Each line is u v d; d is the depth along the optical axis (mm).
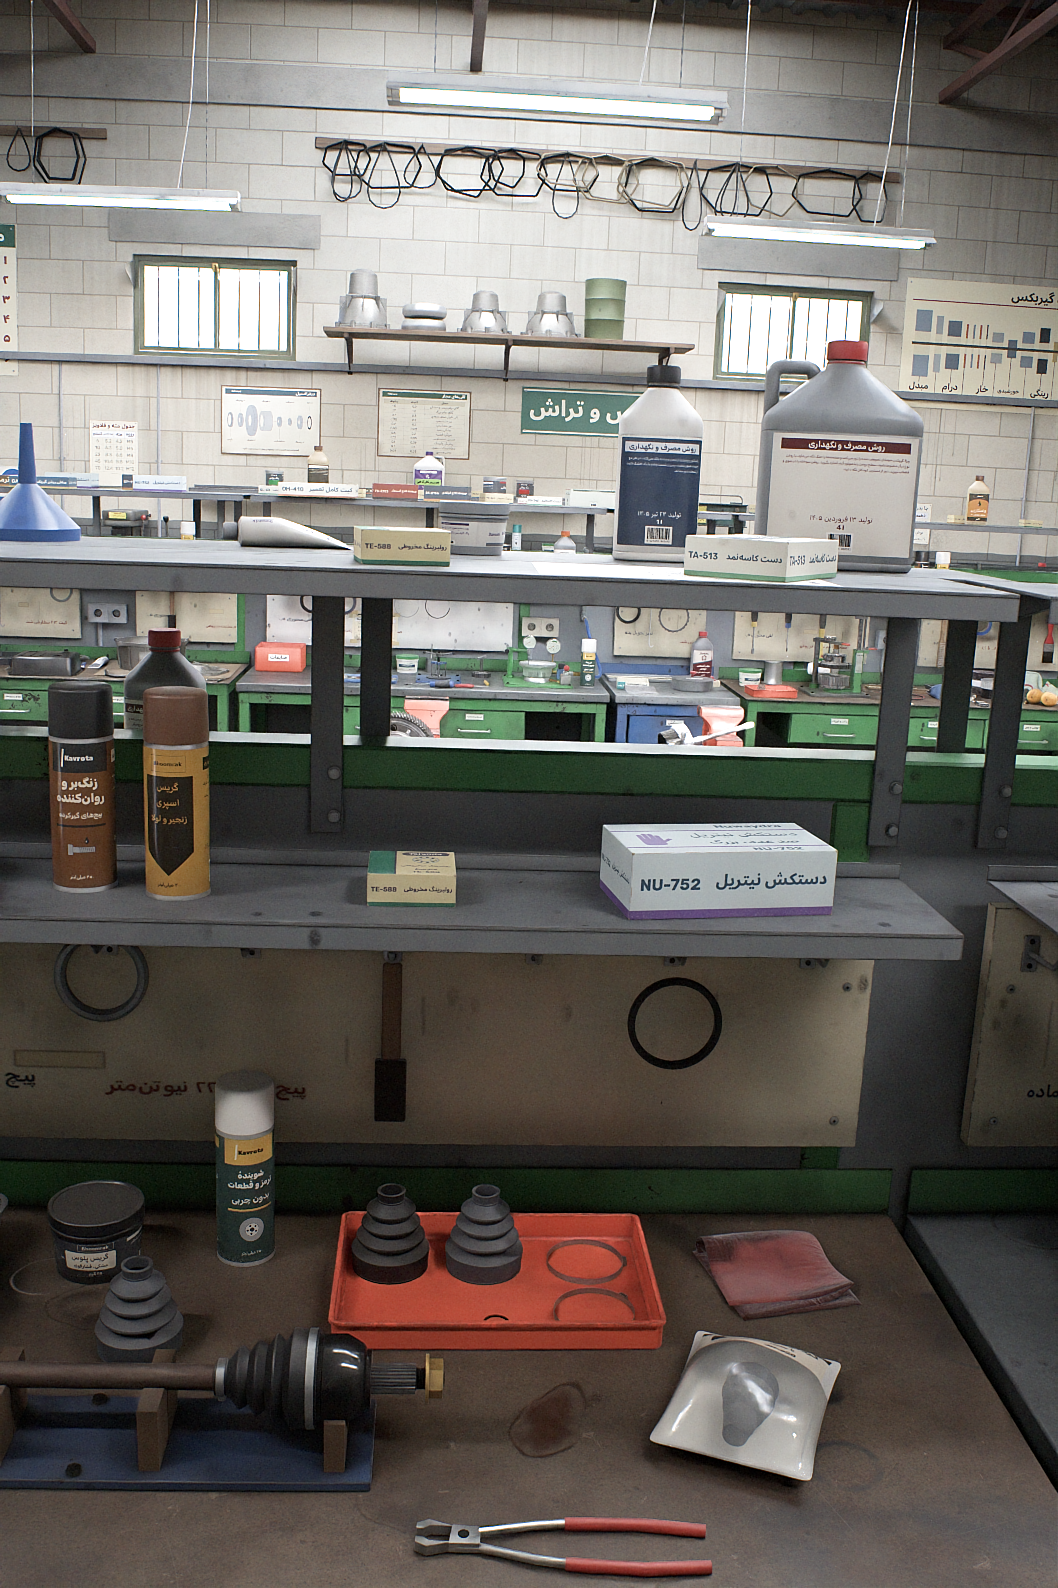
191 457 8710
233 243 8445
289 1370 1213
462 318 8632
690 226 8596
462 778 1595
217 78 8223
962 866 1660
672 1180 1707
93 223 8375
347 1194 1684
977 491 6529
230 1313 1469
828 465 1648
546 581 1349
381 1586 1105
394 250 8520
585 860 1585
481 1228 1542
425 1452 1268
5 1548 1122
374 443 8762
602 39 8328
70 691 1385
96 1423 1268
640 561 1685
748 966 1632
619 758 1601
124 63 8171
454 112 8349
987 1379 1405
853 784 1625
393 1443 1278
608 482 8904
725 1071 1659
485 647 6589
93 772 1408
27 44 8130
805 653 6689
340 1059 1626
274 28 8201
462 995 1618
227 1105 1521
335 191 8424
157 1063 1613
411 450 8780
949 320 8805
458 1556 1142
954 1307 1569
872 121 8505
